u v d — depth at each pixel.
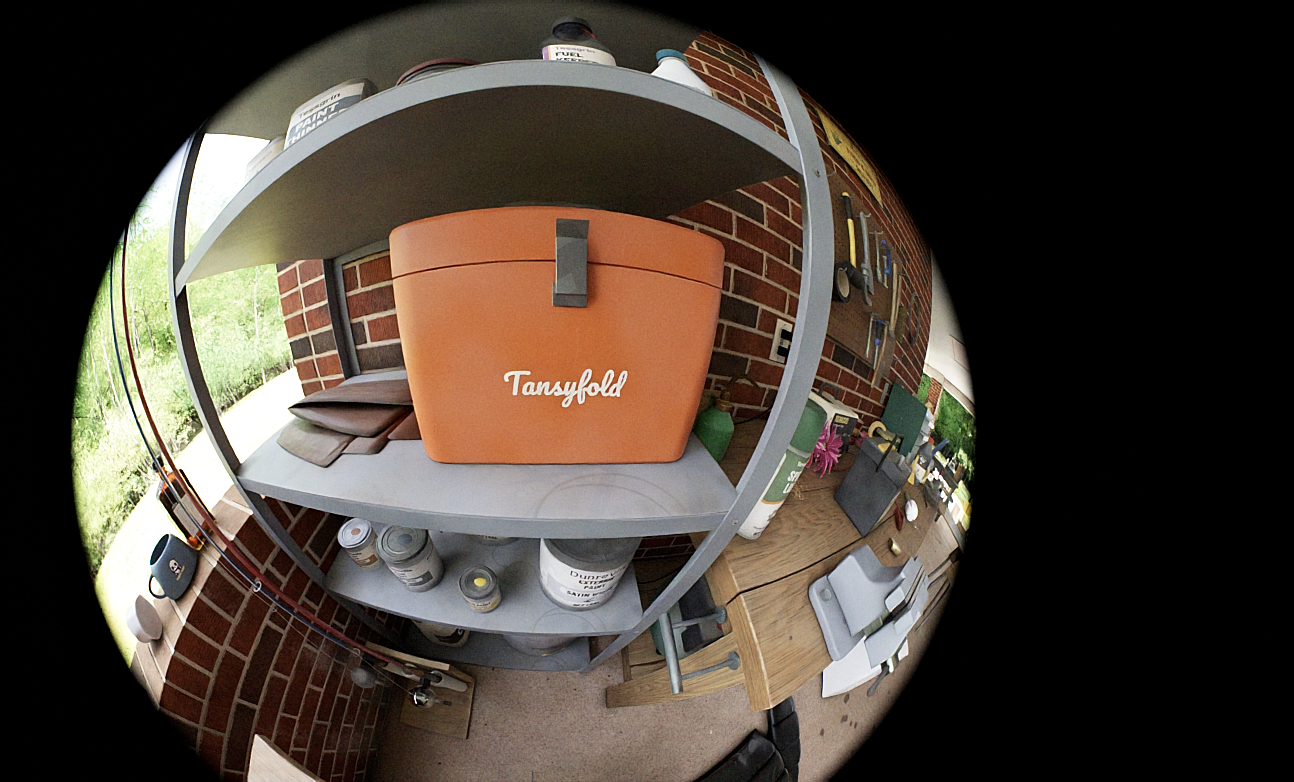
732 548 0.255
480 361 0.201
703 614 0.460
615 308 0.172
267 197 0.078
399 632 0.801
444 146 0.119
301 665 0.307
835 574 0.138
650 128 0.077
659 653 0.607
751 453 0.425
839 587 0.123
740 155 0.062
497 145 0.129
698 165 0.106
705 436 0.396
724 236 0.330
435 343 0.192
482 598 0.387
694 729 0.419
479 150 0.135
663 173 0.145
